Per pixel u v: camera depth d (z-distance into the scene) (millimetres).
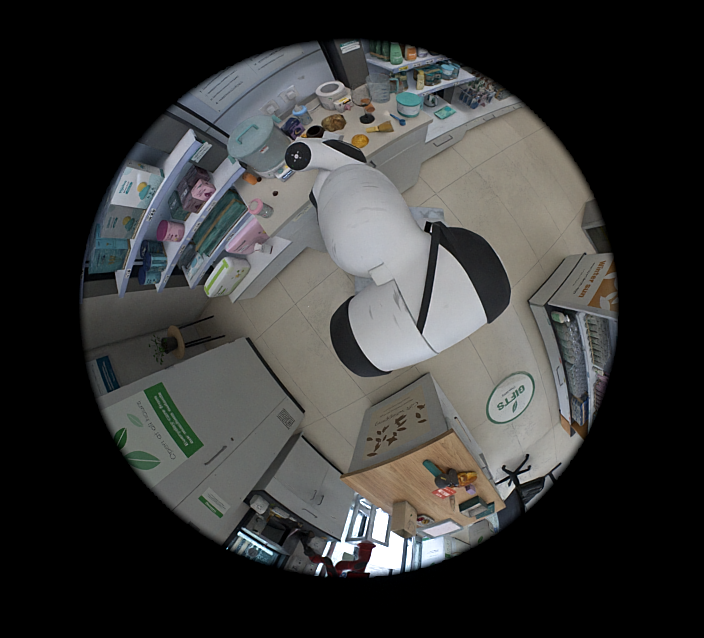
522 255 1366
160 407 770
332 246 199
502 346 1497
